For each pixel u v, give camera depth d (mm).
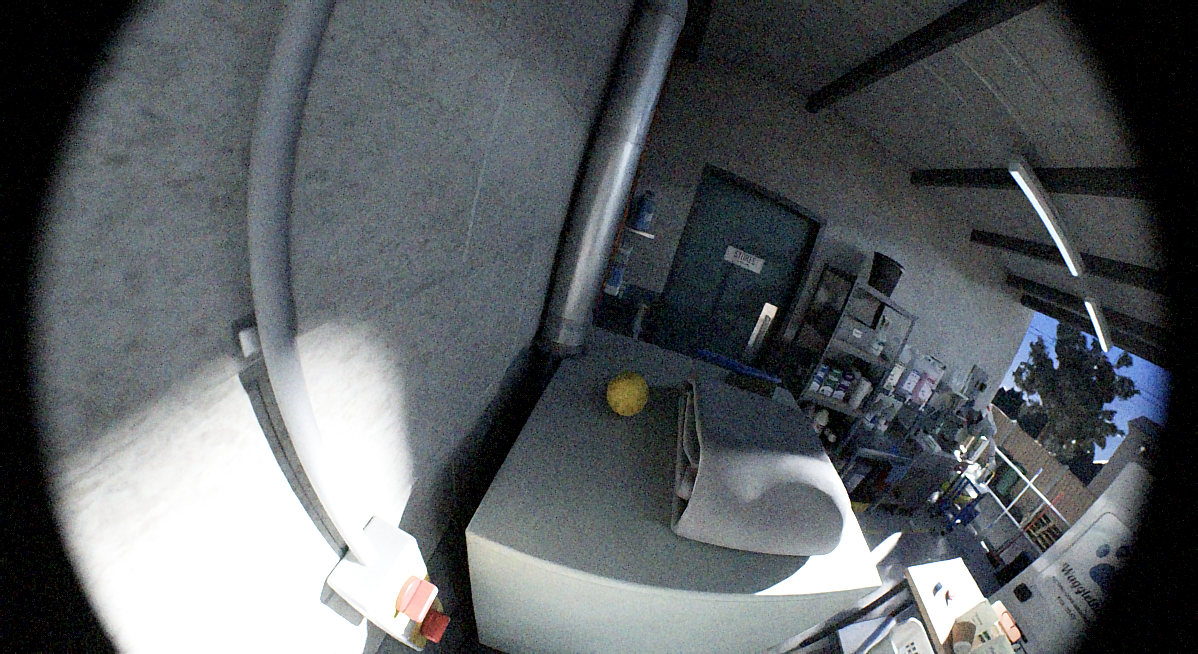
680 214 2047
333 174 113
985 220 1149
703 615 319
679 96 1722
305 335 132
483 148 255
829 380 1923
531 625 433
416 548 223
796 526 328
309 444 114
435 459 362
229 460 76
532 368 814
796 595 281
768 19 906
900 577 1323
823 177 1728
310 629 107
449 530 466
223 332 72
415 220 205
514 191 358
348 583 152
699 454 432
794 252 2073
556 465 437
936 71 518
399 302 221
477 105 209
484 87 203
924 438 1869
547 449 461
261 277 74
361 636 182
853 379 1995
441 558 444
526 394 836
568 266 647
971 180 878
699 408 504
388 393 234
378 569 179
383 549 199
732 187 1995
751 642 381
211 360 66
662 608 316
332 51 70
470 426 470
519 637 509
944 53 402
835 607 304
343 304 158
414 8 93
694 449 451
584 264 636
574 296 664
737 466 375
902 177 1524
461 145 218
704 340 2454
